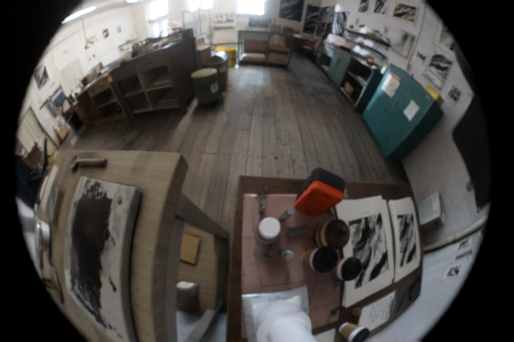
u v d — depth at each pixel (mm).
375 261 291
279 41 4370
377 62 1443
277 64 2850
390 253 294
